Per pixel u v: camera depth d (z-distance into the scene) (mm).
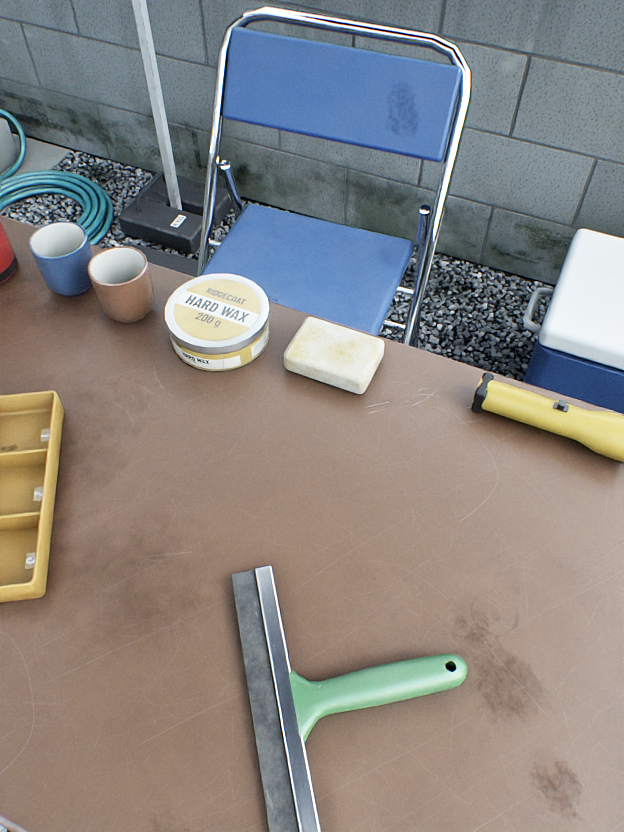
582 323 1338
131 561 678
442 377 815
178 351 820
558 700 602
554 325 1337
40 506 708
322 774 568
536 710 597
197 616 646
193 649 628
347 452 753
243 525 701
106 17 1876
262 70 1202
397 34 1126
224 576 669
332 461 746
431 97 1140
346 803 556
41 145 2313
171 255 1903
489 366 1751
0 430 763
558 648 629
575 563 677
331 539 692
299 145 1924
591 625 641
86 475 736
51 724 590
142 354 835
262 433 768
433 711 597
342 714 595
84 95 2108
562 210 1746
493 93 1603
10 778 566
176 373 818
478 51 1549
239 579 656
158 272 920
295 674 602
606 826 547
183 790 561
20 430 763
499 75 1569
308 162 1953
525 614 647
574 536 694
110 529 698
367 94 1167
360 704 583
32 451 718
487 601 655
